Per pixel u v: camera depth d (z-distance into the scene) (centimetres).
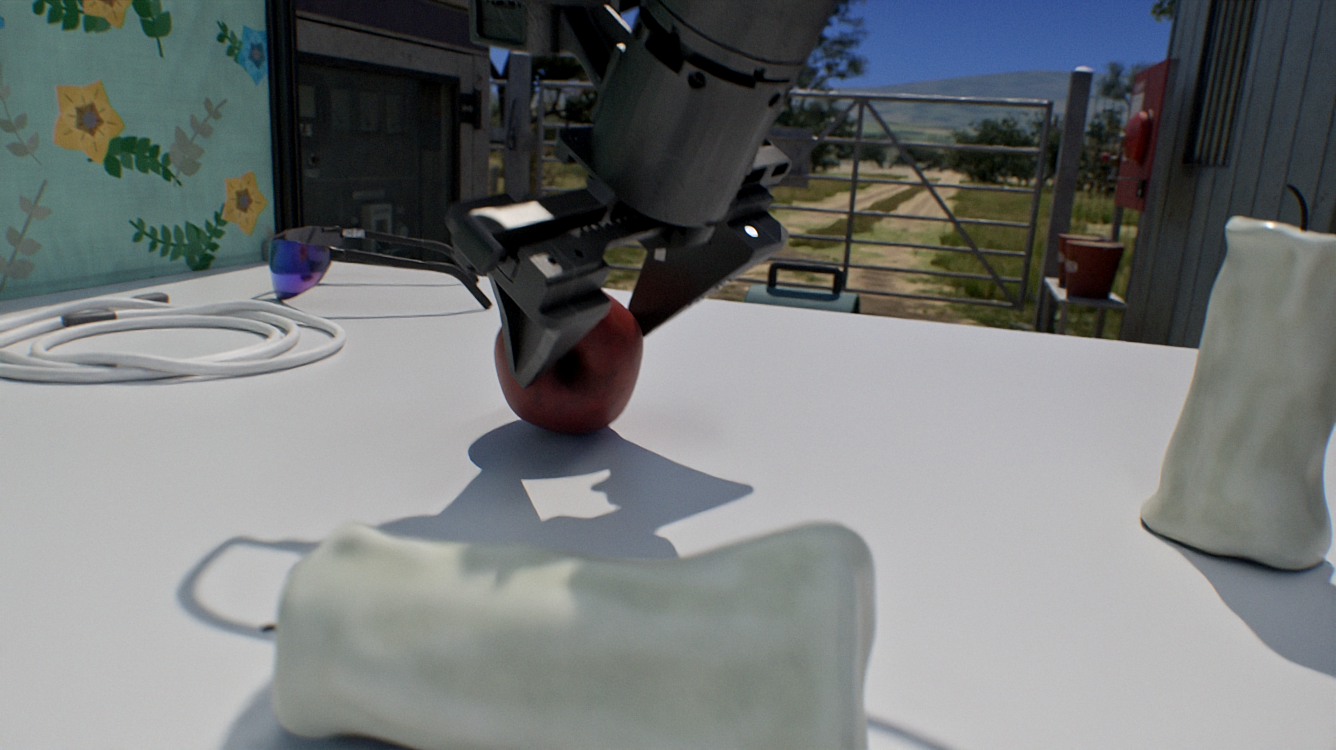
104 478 32.6
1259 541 29.9
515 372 37.1
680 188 30.7
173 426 38.5
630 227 32.2
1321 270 28.4
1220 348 30.9
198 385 44.7
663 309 40.4
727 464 37.8
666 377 51.4
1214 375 31.1
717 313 72.2
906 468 38.6
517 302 29.9
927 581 28.3
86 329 52.9
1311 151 278.2
